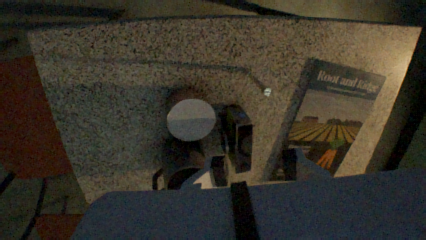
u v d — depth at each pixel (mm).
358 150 602
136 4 947
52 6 867
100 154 427
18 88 589
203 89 409
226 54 386
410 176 106
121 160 444
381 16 1229
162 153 433
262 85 341
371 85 488
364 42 433
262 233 100
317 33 401
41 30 302
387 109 549
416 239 81
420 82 1588
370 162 1937
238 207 110
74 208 1435
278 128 492
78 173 437
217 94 420
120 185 474
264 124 478
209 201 124
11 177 695
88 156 423
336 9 1152
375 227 88
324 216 100
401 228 85
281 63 417
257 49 393
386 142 1852
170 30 347
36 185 1280
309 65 432
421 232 83
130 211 127
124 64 356
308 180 124
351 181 114
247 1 1043
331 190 112
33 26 884
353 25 408
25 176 727
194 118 378
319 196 111
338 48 427
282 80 435
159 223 116
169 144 425
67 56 328
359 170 653
